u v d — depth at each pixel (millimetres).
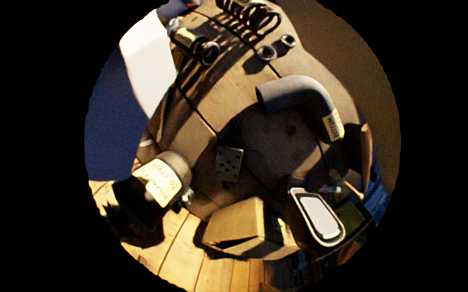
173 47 112
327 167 172
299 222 92
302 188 157
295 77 94
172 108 156
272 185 194
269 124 154
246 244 105
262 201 201
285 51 111
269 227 143
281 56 116
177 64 112
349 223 120
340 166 169
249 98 144
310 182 174
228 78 135
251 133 161
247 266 214
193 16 81
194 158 186
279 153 169
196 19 87
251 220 143
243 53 119
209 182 204
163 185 107
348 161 162
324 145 157
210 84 139
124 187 55
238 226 145
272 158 173
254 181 193
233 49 117
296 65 118
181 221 224
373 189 1321
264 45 106
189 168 179
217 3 52
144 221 54
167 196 107
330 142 120
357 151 117
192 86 141
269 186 195
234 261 213
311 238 60
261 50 110
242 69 129
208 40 90
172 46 111
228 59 124
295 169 178
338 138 107
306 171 177
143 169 97
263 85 104
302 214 94
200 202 235
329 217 83
